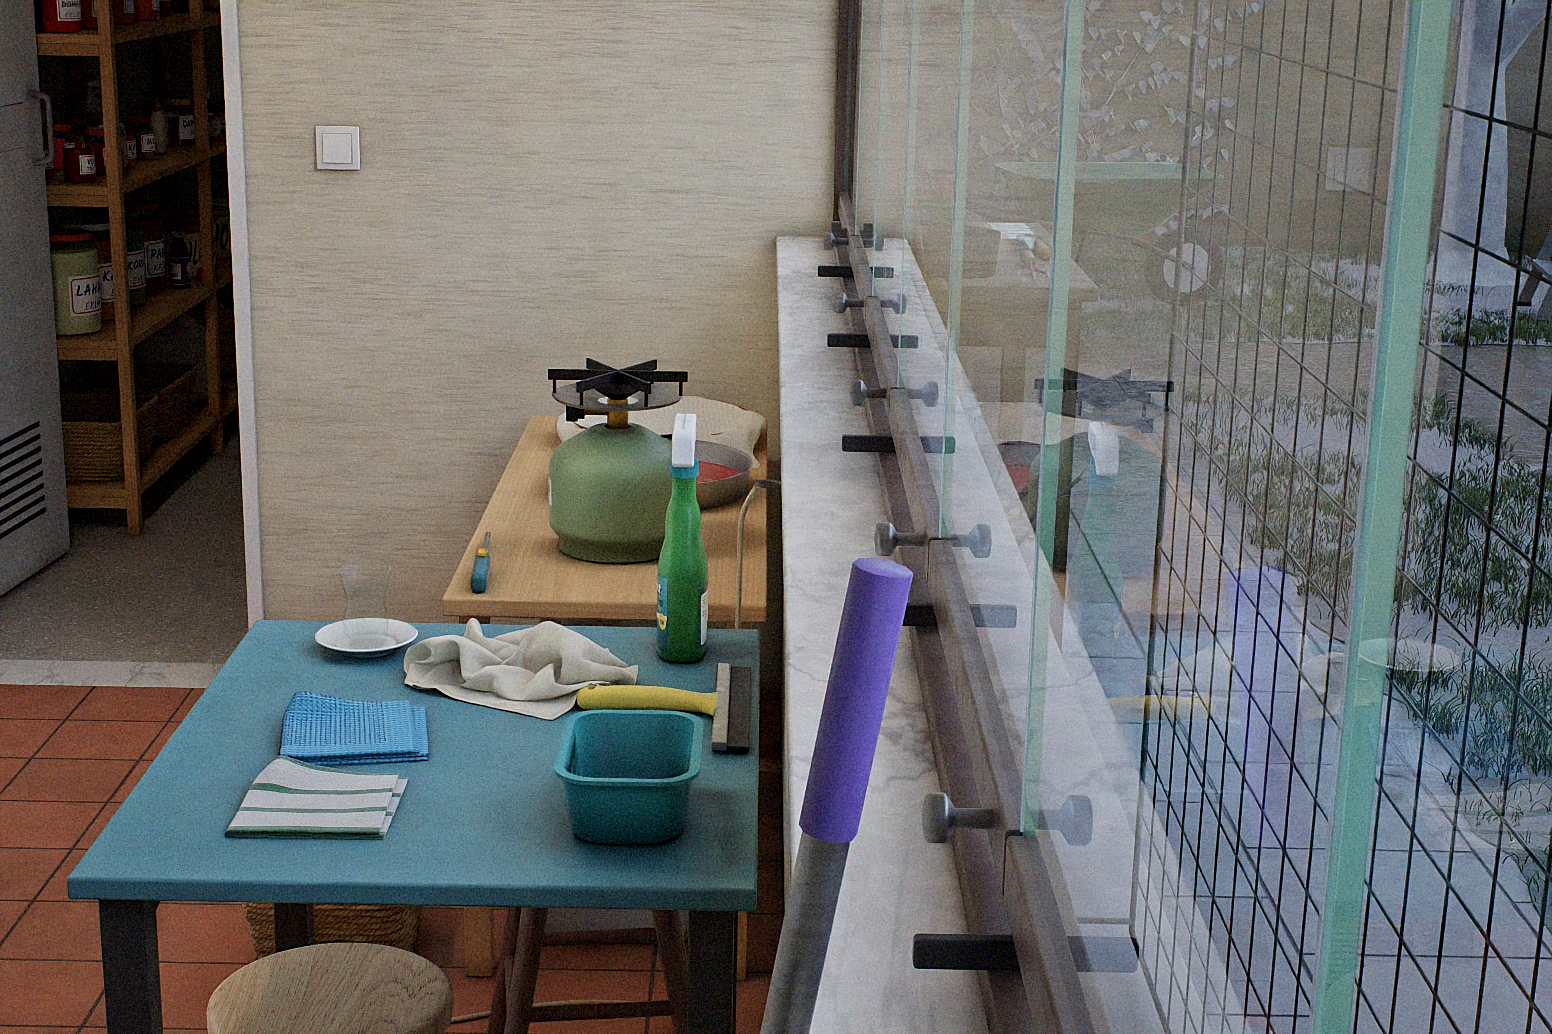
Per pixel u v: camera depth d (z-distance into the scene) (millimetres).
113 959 1912
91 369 6063
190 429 6078
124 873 1879
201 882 1871
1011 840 1203
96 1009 3108
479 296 4193
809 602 1913
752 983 3226
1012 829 1217
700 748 2002
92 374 6058
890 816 1457
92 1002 3127
